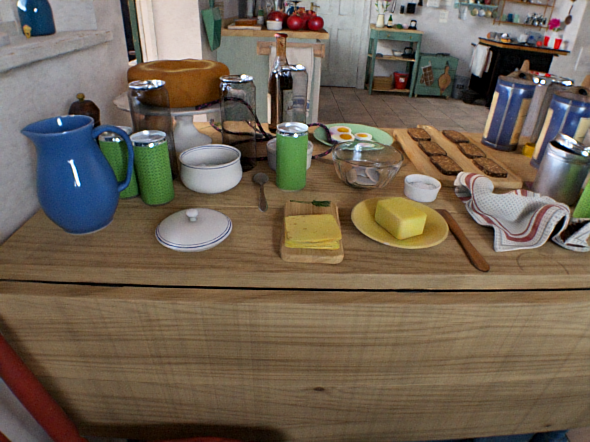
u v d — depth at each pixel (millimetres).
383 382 545
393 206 534
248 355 502
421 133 882
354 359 513
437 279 471
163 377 527
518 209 561
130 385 538
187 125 790
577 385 580
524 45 4067
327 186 669
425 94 4632
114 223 536
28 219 578
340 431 622
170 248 477
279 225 551
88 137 462
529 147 851
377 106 4147
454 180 684
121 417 588
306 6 4371
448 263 488
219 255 482
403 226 506
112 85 853
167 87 660
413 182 651
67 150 444
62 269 448
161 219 551
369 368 525
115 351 494
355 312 462
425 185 644
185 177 592
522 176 757
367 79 4824
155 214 562
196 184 586
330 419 599
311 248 484
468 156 778
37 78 580
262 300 454
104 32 737
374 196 644
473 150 799
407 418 606
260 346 492
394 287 476
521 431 656
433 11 4427
